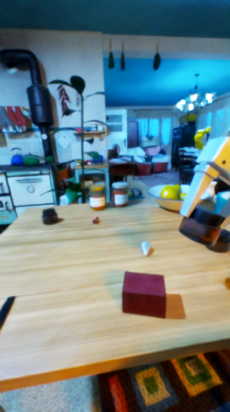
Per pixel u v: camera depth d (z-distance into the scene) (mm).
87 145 2572
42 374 229
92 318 297
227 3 1753
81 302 328
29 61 1953
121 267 416
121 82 3896
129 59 2843
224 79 3965
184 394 390
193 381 411
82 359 240
